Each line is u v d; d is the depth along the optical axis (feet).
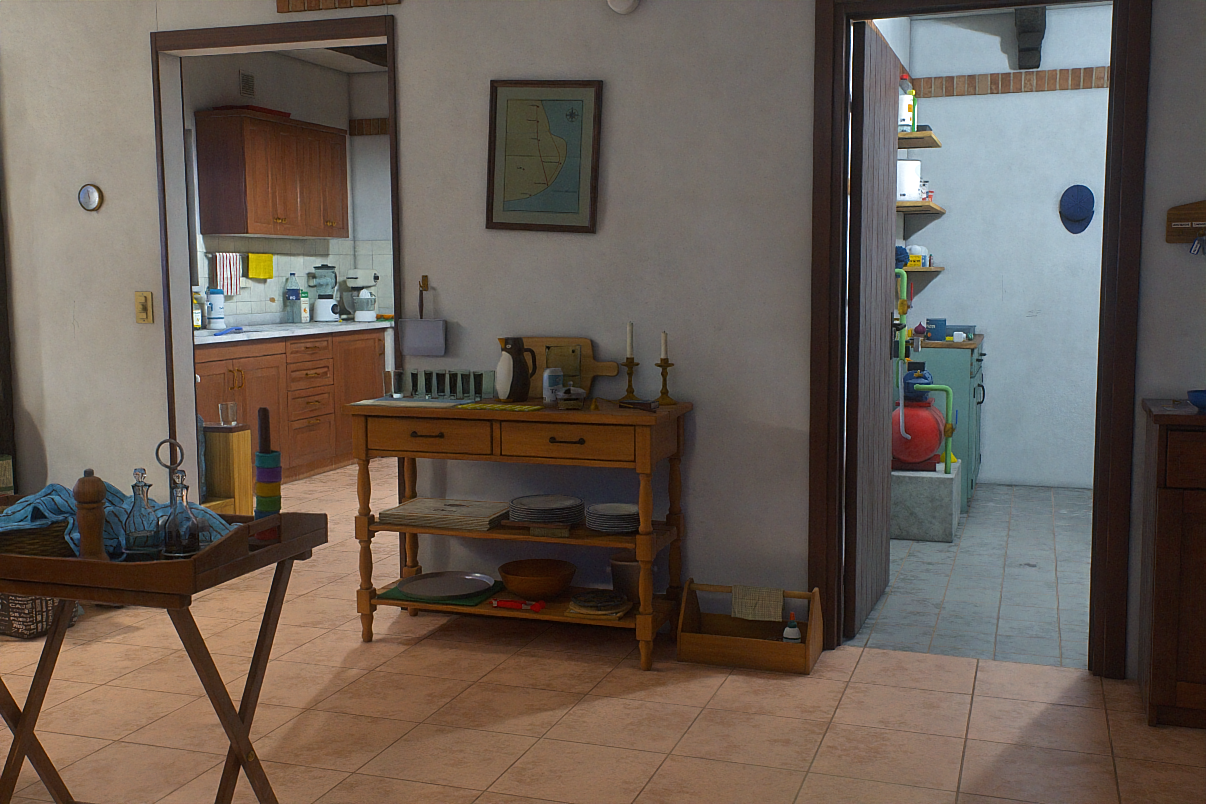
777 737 10.838
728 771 10.114
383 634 13.959
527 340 14.040
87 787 9.931
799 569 13.346
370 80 28.737
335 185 26.463
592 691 12.030
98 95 15.673
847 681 12.294
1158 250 11.900
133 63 15.457
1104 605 12.365
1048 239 22.712
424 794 9.711
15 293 16.410
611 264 13.694
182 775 10.134
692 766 10.217
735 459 13.455
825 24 12.639
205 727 11.183
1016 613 14.694
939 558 17.464
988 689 12.062
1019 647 13.387
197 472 16.231
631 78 13.410
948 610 14.823
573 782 9.913
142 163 15.565
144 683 12.392
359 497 13.494
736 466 13.459
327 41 14.619
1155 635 10.961
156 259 15.643
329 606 15.140
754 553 13.491
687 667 12.737
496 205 14.033
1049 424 23.023
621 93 13.463
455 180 14.205
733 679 12.361
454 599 13.463
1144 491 12.047
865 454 13.932
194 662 7.146
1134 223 11.894
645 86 13.368
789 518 13.325
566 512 13.250
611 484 13.954
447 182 14.240
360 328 25.736
